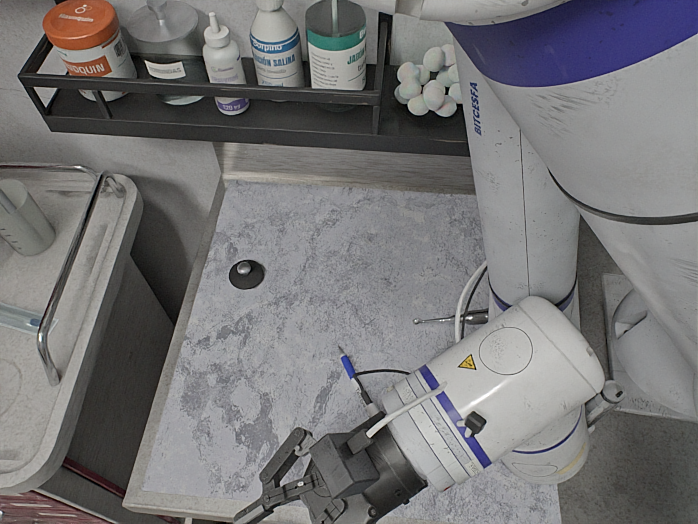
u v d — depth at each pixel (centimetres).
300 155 88.6
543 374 43.7
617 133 17.1
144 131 70.7
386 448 45.6
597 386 44.9
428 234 86.4
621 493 65.7
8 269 80.2
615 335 74.5
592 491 65.8
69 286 78.5
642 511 64.6
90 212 77.4
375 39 72.4
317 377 73.8
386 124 69.0
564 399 44.3
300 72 69.5
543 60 15.8
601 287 81.1
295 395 72.5
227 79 65.5
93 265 80.4
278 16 63.2
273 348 76.2
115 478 102.1
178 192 103.5
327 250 85.1
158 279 132.2
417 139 67.3
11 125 92.7
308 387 73.1
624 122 16.6
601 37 14.4
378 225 87.5
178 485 66.6
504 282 53.7
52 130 72.2
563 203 43.5
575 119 17.4
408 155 86.2
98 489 93.2
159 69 66.1
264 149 88.2
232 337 77.3
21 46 78.9
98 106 71.6
